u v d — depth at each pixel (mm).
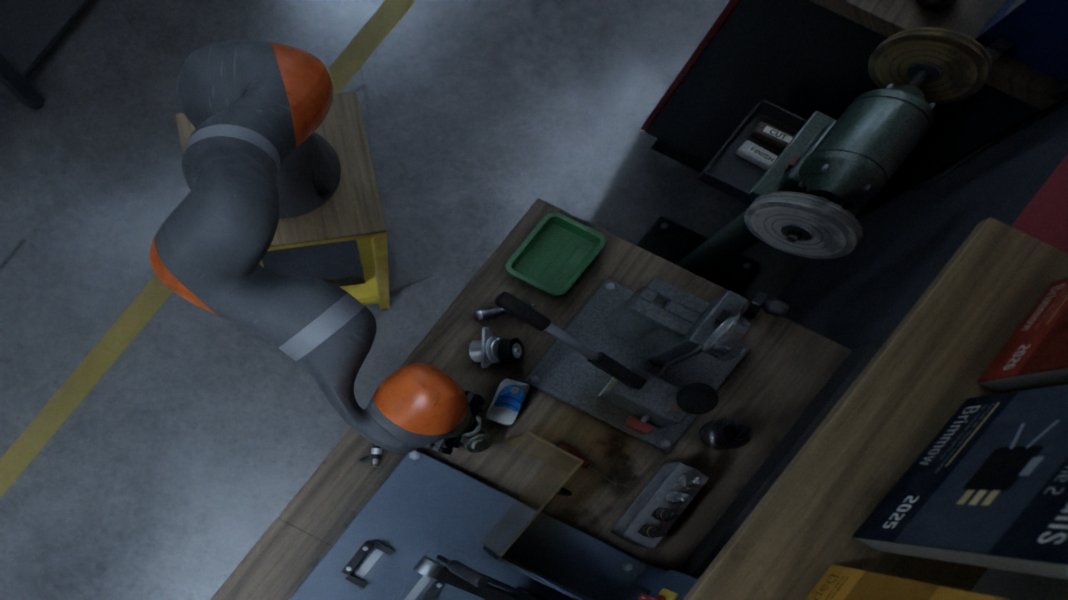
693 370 1565
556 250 1590
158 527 2462
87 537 2461
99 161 2527
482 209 2514
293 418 2479
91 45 2548
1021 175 1545
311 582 1528
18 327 2498
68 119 2535
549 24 2547
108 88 2540
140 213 2517
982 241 862
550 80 2536
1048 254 861
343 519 1565
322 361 1141
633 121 2528
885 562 843
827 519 846
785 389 1576
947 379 854
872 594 746
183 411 2482
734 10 1796
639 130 2527
